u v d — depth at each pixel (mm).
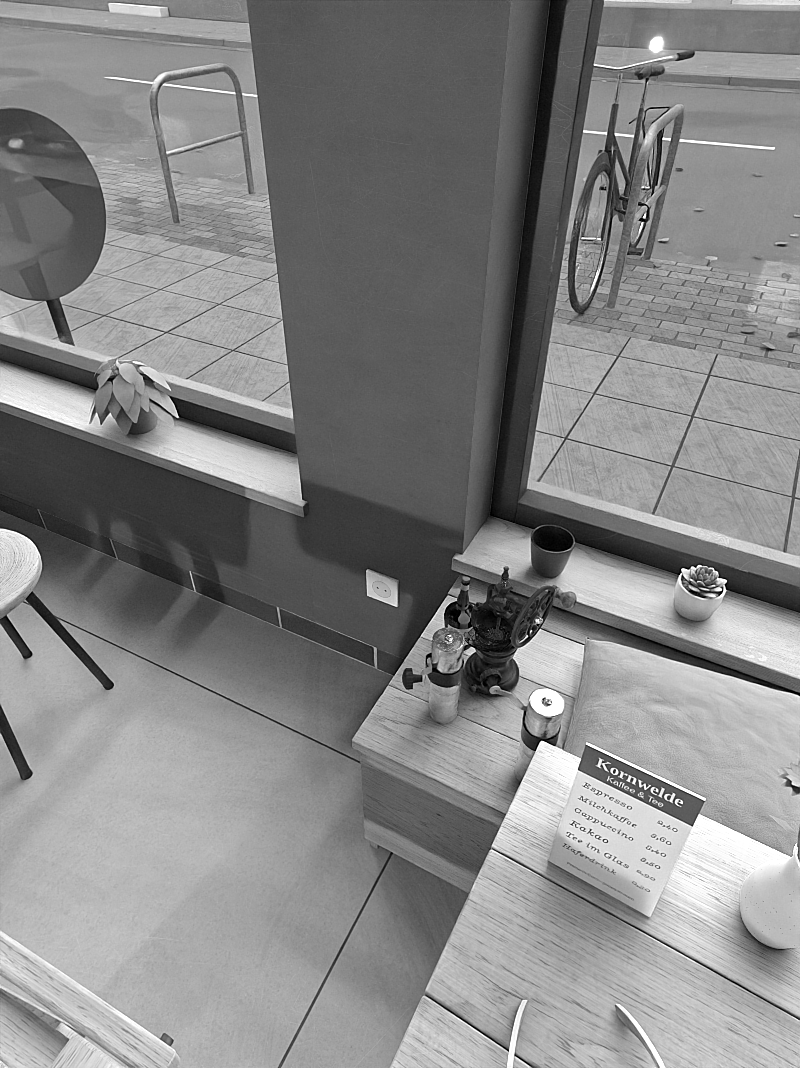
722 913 690
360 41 969
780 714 1105
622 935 673
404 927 1363
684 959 659
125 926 1363
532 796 780
